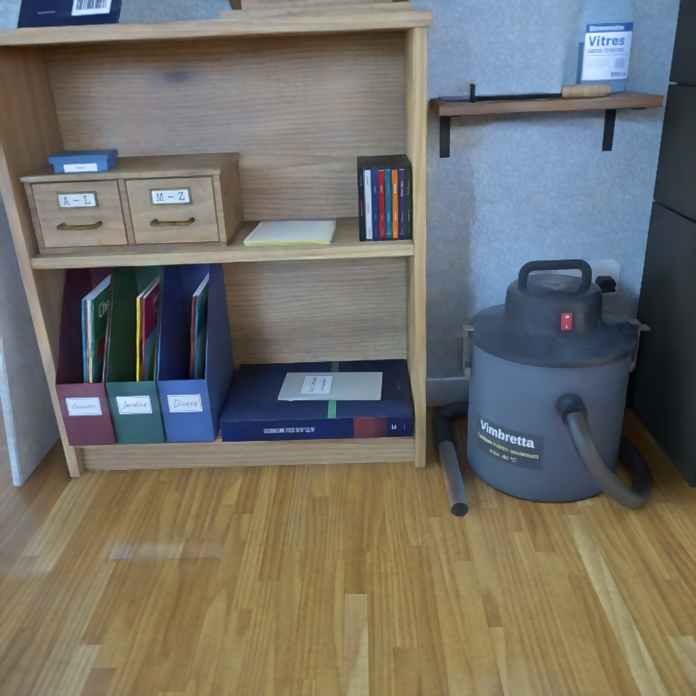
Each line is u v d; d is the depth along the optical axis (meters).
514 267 1.432
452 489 1.207
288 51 1.248
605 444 1.185
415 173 1.107
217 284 1.358
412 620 0.979
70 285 1.321
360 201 1.161
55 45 1.168
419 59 1.039
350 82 1.269
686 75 1.133
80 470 1.350
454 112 1.153
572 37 1.255
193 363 1.264
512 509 1.202
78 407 1.262
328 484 1.294
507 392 1.160
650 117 1.309
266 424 1.269
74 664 0.931
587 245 1.411
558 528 1.151
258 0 1.080
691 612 0.972
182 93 1.279
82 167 1.151
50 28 1.021
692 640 0.927
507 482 1.225
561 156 1.340
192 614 1.006
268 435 1.278
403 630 0.963
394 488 1.274
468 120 1.315
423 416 1.288
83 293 1.381
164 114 1.294
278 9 1.053
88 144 1.318
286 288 1.432
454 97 1.236
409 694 0.867
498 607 0.995
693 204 1.124
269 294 1.438
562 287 1.171
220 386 1.354
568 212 1.384
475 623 0.969
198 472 1.349
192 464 1.362
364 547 1.126
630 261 1.424
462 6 1.236
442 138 1.324
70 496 1.292
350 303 1.444
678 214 1.181
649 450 1.356
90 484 1.326
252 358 1.498
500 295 1.457
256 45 1.245
